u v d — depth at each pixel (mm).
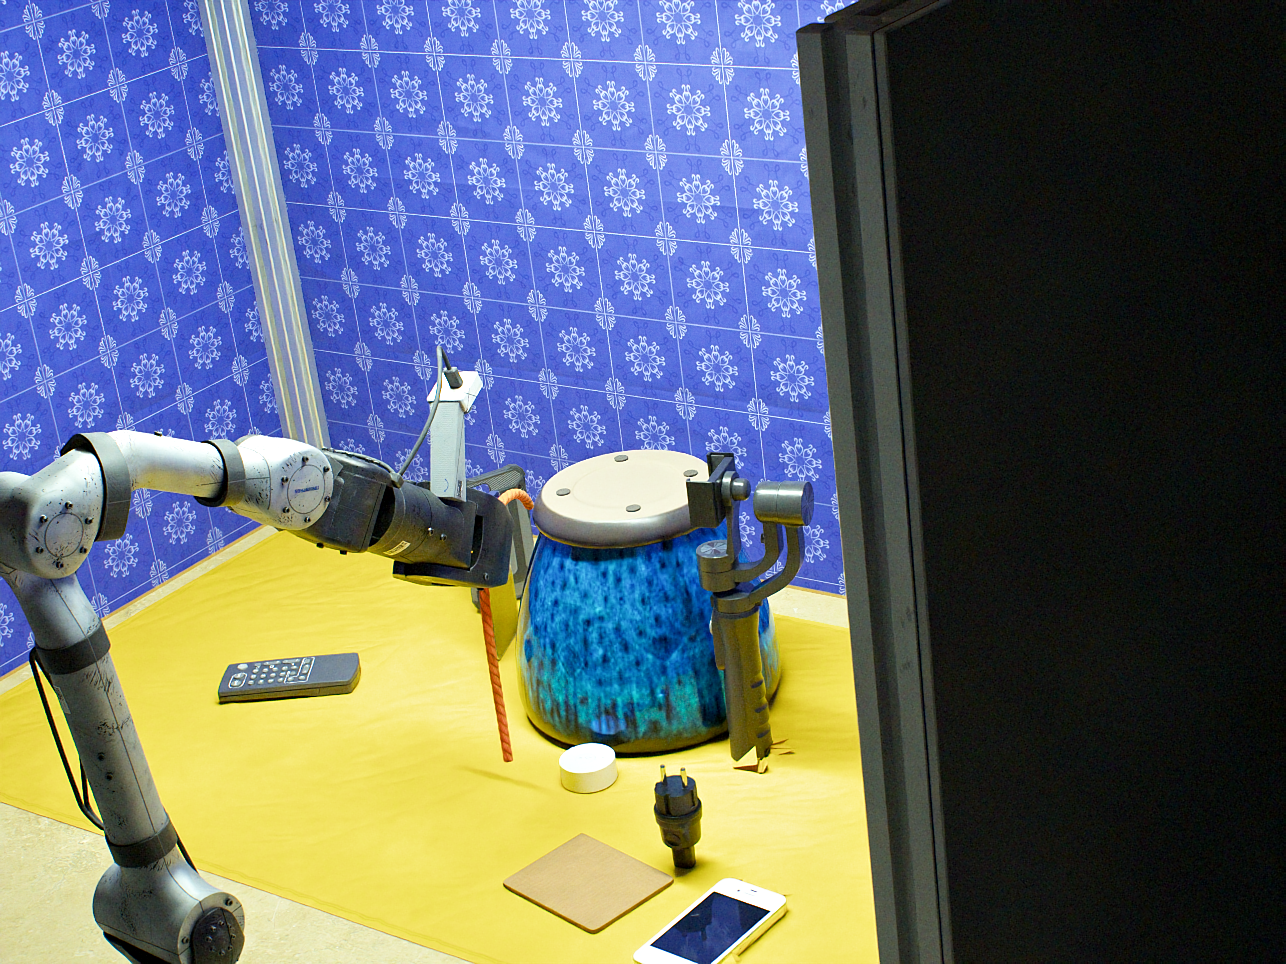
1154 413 1259
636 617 2033
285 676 2270
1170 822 1374
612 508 2051
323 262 2576
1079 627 1213
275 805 2071
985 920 1166
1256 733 1486
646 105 2217
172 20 2444
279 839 2014
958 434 1060
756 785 2004
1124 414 1223
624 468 2138
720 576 1965
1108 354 1193
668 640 2037
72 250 2375
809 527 2311
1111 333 1193
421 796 2055
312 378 2650
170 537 2551
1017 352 1100
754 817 1955
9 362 2327
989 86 1035
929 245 1009
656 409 2369
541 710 2104
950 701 1094
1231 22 1271
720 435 2332
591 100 2255
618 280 2329
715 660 2010
